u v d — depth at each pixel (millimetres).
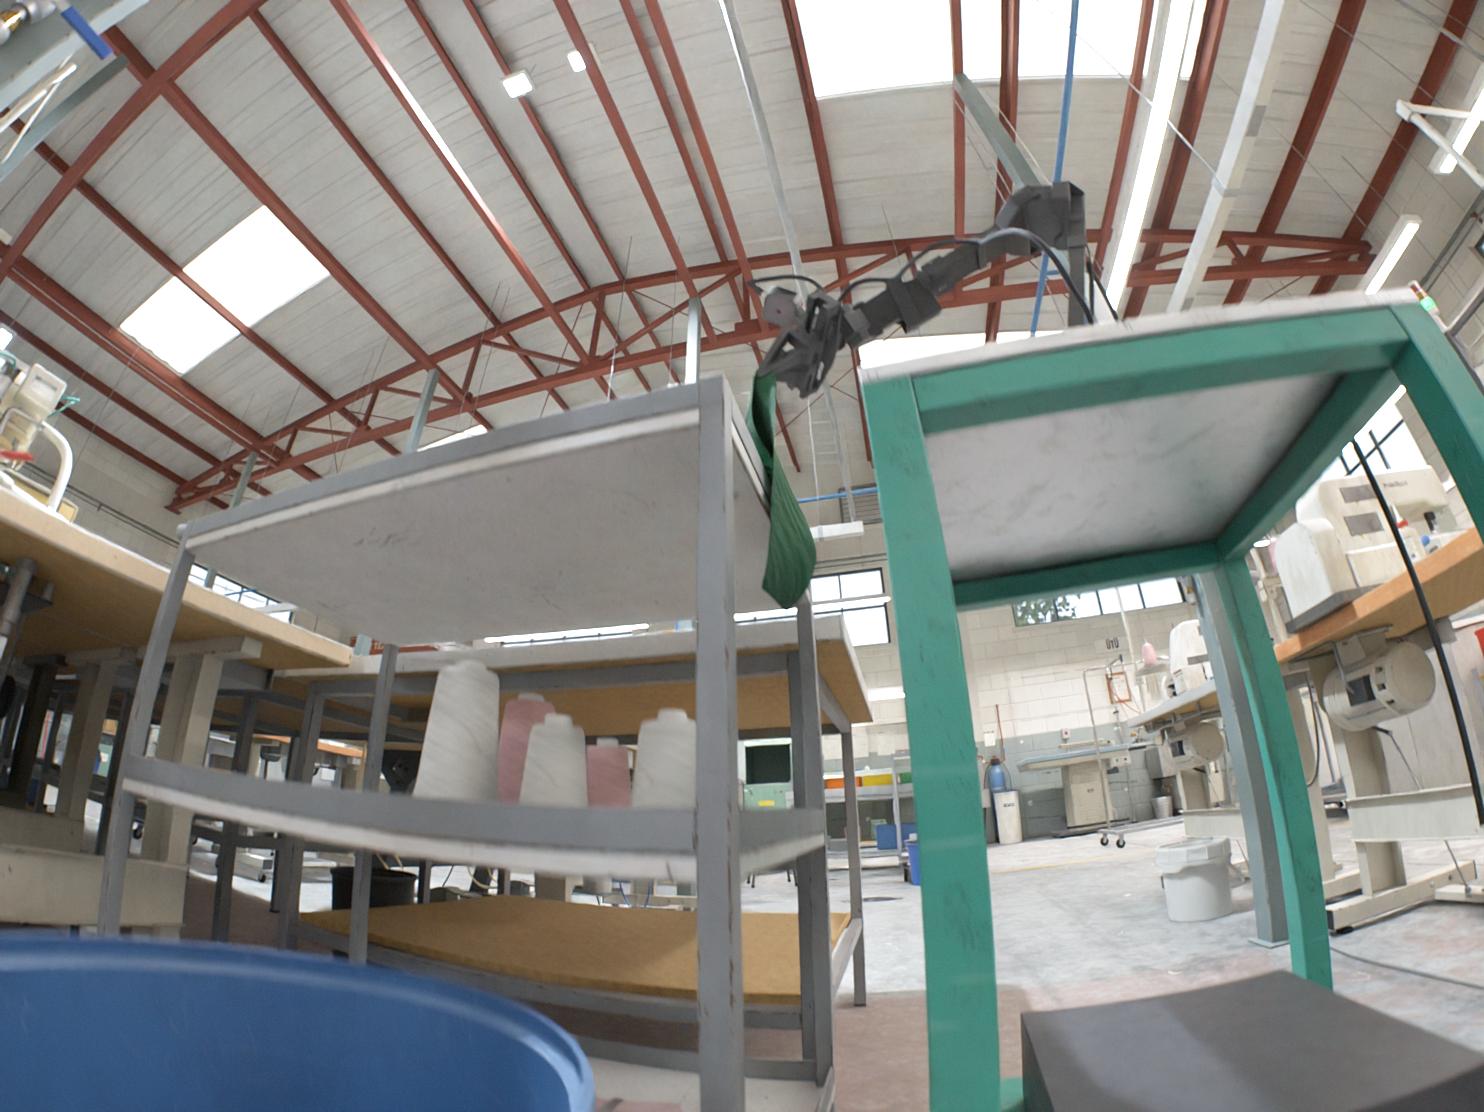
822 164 4388
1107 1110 284
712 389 468
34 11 209
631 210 5003
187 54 2139
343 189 4282
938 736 309
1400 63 2281
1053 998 1078
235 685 1048
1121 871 2661
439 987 255
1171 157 3700
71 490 5423
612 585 754
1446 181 2531
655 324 5247
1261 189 3698
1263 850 1112
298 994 236
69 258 3763
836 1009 1213
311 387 6152
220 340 5332
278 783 426
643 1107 500
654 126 4205
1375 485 407
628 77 3824
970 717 308
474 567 695
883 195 4645
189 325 5026
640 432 470
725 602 388
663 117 4127
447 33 3366
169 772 474
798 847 524
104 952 179
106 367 5049
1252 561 6405
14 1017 121
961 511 601
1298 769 530
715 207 4926
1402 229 1881
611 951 945
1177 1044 350
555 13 3321
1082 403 384
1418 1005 496
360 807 395
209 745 2935
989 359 395
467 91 3725
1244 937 1135
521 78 3497
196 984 207
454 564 686
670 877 324
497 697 572
